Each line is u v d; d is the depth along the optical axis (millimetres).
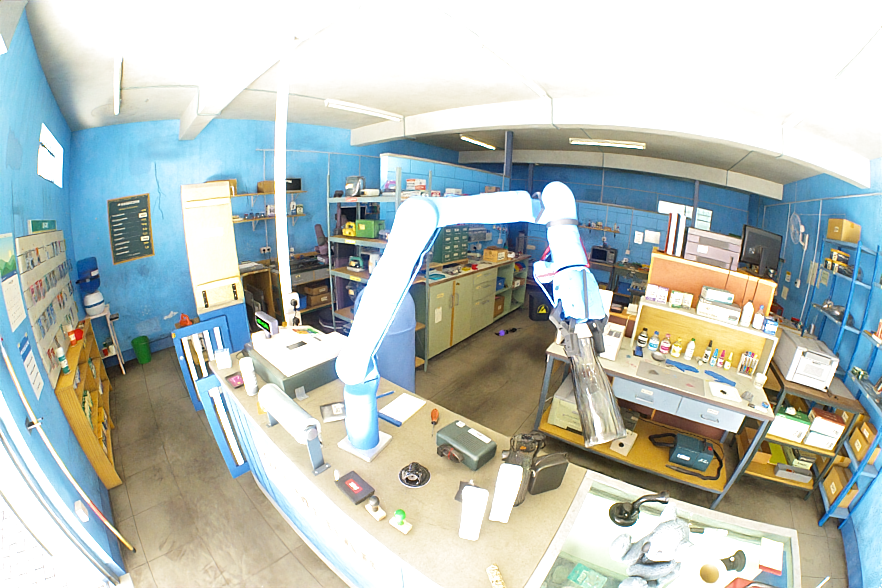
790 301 2859
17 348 593
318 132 4275
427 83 2675
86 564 577
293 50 1732
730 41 864
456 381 3049
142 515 1174
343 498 747
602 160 5239
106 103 1452
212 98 1780
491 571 551
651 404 1580
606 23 1219
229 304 2215
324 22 1082
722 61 1102
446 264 3537
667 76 1633
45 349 927
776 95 1093
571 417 2012
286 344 1191
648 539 474
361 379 817
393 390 1262
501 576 539
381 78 2517
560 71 2082
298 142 4076
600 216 5626
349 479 795
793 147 1442
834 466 942
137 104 1789
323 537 1051
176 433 1941
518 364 3392
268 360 1221
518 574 551
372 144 5145
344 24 1471
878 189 749
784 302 3067
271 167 3877
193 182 3074
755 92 1232
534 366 3355
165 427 1969
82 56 674
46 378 875
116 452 1543
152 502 1294
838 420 954
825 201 1831
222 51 1469
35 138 701
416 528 677
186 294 3360
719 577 264
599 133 3868
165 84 1649
